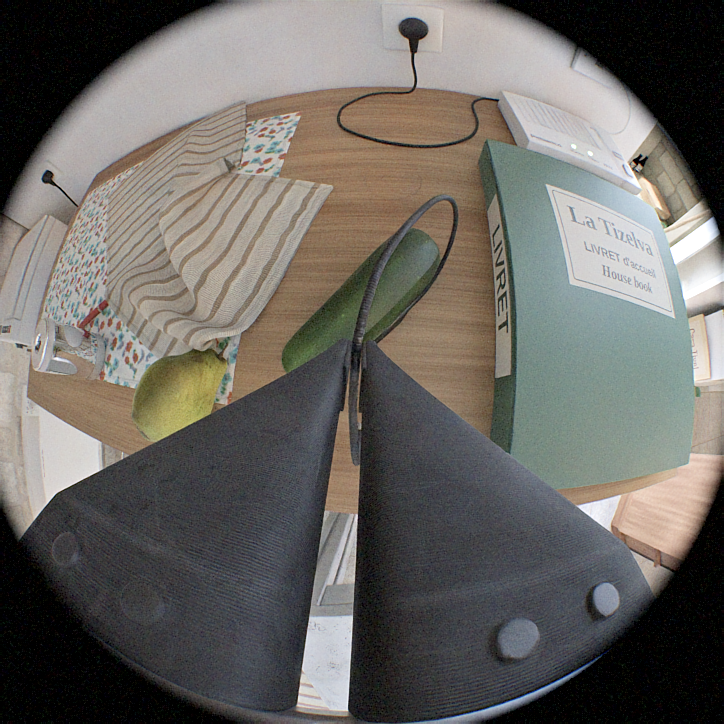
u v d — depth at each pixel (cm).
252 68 23.8
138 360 23.6
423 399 5.7
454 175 23.5
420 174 23.8
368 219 23.4
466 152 23.9
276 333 22.4
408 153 24.5
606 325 15.9
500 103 23.5
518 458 15.4
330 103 27.7
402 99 26.7
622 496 73.8
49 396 25.6
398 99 26.7
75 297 27.5
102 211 30.5
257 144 27.2
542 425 15.5
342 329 17.3
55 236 38.6
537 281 17.1
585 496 17.2
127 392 23.3
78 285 27.8
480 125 24.7
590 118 21.6
